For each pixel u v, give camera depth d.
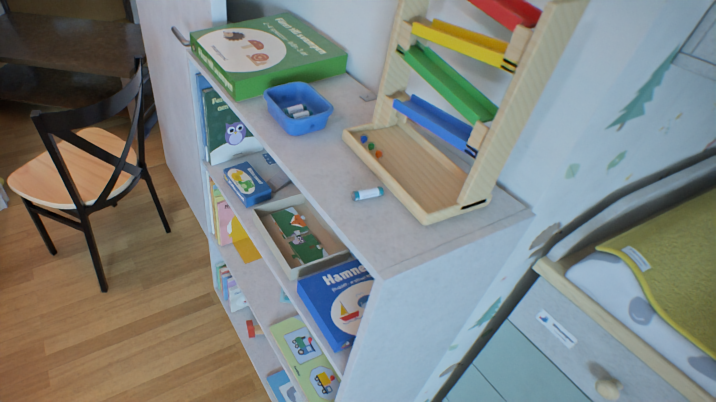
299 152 0.766
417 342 0.812
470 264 0.662
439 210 0.626
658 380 0.665
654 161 0.759
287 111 0.831
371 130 0.793
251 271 1.406
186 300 1.802
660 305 0.650
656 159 0.756
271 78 0.882
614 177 0.725
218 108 1.149
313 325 0.894
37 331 1.717
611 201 0.802
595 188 0.721
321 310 0.869
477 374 1.044
